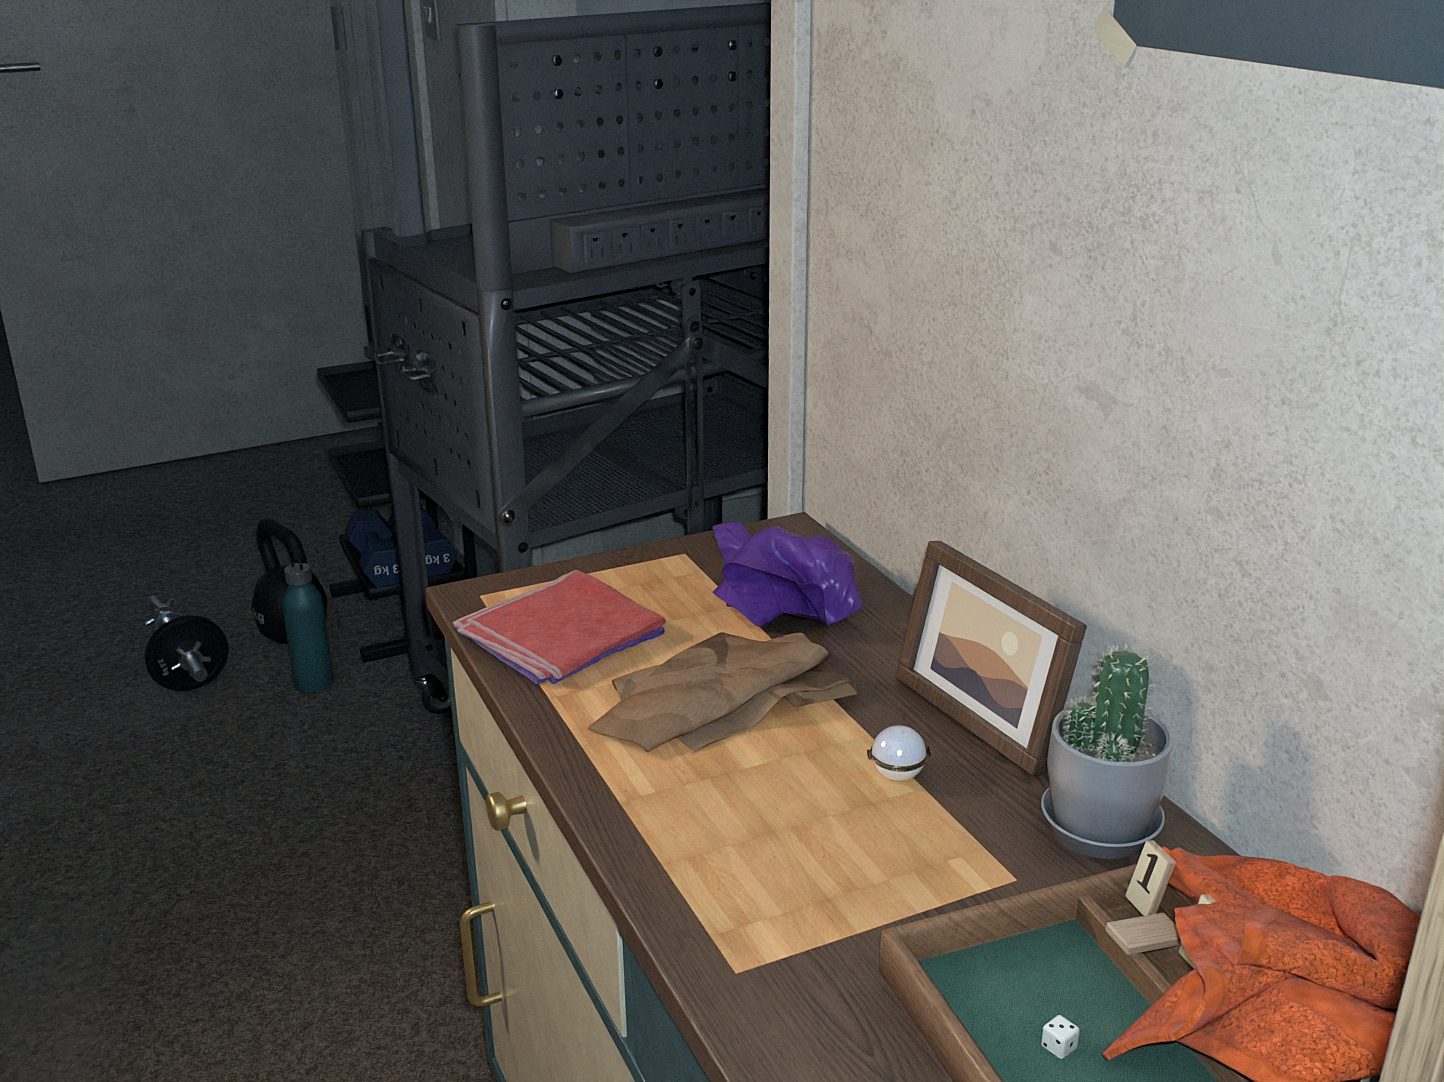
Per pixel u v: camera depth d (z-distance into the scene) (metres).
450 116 2.680
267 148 3.525
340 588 3.026
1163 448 1.048
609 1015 1.106
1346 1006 0.766
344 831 2.297
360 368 2.860
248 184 3.537
